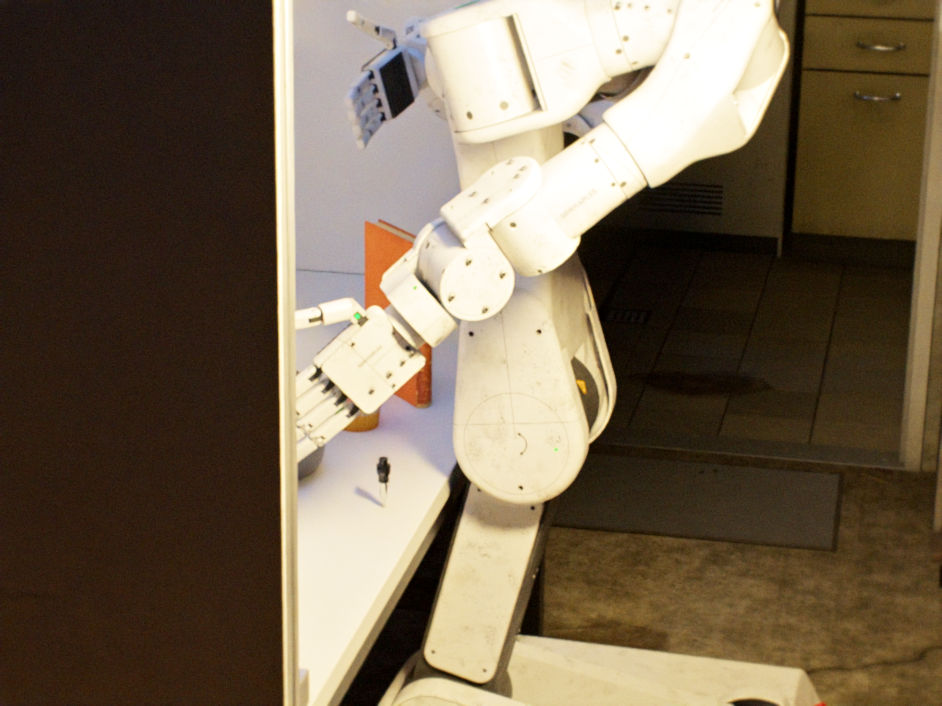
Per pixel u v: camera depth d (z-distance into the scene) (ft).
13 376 6.299
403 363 7.181
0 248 6.184
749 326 18.445
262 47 5.843
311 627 7.259
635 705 9.133
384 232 9.340
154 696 6.528
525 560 8.641
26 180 6.103
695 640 12.650
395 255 9.285
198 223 6.036
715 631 12.769
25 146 6.073
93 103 5.992
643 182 7.121
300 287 11.028
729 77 6.936
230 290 6.077
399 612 12.959
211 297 6.095
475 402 8.298
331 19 10.890
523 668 9.211
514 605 8.731
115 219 6.084
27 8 5.948
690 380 17.084
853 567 13.677
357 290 10.991
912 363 15.179
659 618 12.928
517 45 7.387
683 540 14.050
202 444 6.240
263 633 6.386
